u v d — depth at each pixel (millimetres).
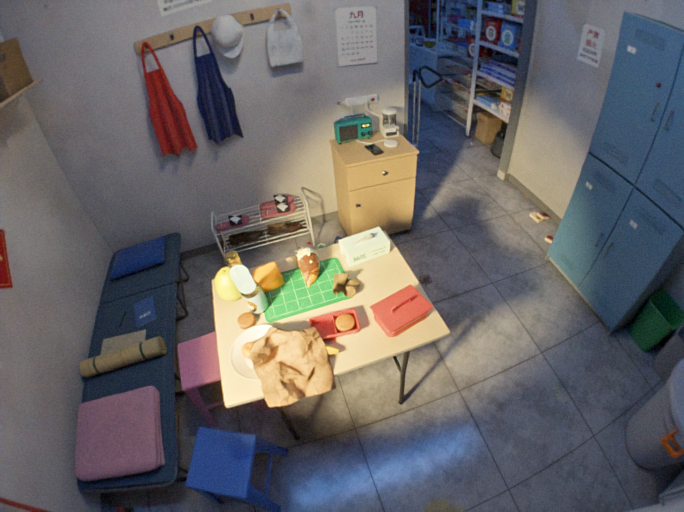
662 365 1480
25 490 794
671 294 1547
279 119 2055
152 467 1145
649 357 1615
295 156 2282
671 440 917
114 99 1590
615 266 1620
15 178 1242
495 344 1865
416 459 1468
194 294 2321
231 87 1809
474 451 1457
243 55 1695
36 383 1139
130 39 1392
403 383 1525
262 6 1520
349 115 2088
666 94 980
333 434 1594
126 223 2189
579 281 1958
